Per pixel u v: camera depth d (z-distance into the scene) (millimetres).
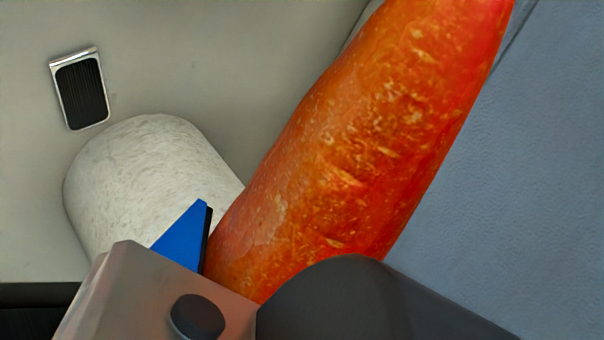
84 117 371
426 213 418
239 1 386
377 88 95
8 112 343
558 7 360
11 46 320
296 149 105
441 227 409
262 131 471
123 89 379
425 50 91
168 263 73
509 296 370
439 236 410
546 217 358
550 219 356
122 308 62
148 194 348
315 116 102
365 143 97
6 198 378
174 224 121
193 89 409
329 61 464
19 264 417
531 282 361
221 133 449
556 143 357
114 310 61
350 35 454
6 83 331
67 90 351
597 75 341
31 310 497
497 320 374
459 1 88
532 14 372
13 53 323
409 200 105
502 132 383
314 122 102
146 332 61
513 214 373
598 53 341
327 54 458
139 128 387
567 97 353
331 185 101
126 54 364
